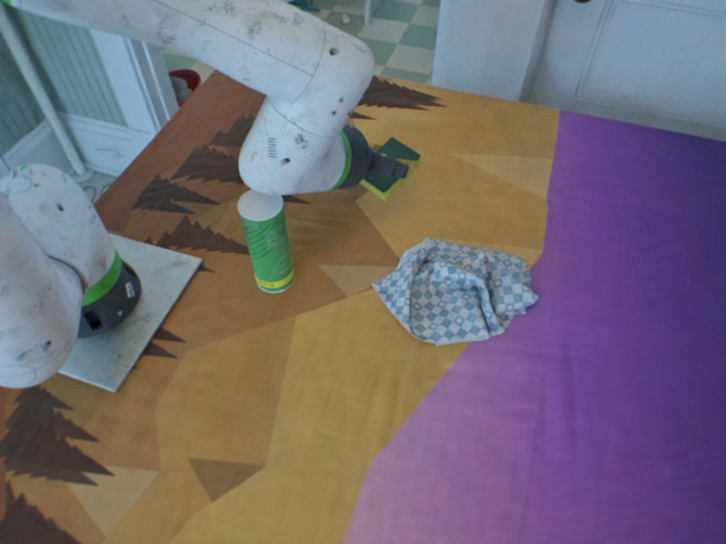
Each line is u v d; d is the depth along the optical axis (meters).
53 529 0.677
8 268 0.511
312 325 0.868
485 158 1.124
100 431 0.758
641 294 0.905
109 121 1.977
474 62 1.334
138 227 1.003
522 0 1.187
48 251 0.646
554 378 0.809
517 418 0.770
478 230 0.997
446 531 0.676
